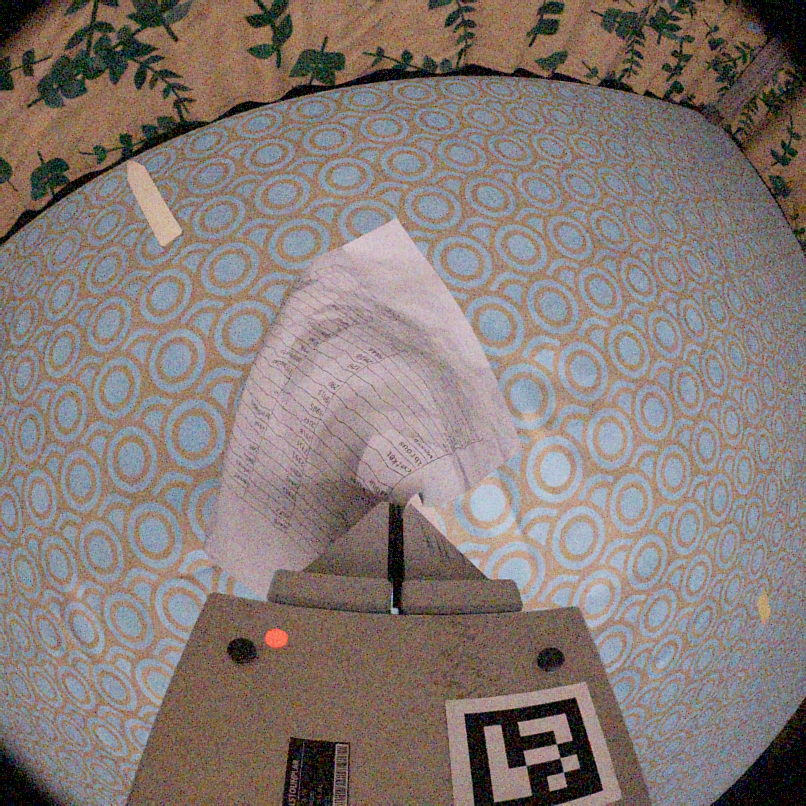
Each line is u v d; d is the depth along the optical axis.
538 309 0.301
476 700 0.056
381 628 0.073
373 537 0.118
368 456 0.157
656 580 0.264
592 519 0.270
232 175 0.303
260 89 0.309
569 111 0.374
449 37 0.305
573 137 0.360
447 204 0.314
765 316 0.348
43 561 0.215
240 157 0.308
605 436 0.285
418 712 0.054
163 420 0.255
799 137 0.291
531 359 0.291
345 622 0.074
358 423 0.166
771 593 0.270
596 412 0.288
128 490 0.241
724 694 0.238
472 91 0.360
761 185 0.443
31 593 0.205
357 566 0.104
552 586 0.257
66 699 0.183
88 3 0.100
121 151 0.293
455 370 0.238
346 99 0.337
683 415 0.298
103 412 0.250
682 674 0.245
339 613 0.076
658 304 0.319
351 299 0.242
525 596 0.254
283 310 0.238
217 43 0.231
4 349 0.246
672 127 0.416
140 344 0.264
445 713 0.054
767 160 0.413
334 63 0.310
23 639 0.190
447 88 0.356
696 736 0.224
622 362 0.300
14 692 0.165
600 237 0.327
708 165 0.407
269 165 0.308
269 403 0.204
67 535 0.225
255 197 0.299
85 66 0.164
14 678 0.171
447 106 0.347
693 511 0.280
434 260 0.300
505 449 0.248
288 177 0.306
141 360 0.262
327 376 0.188
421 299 0.280
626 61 0.372
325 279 0.256
